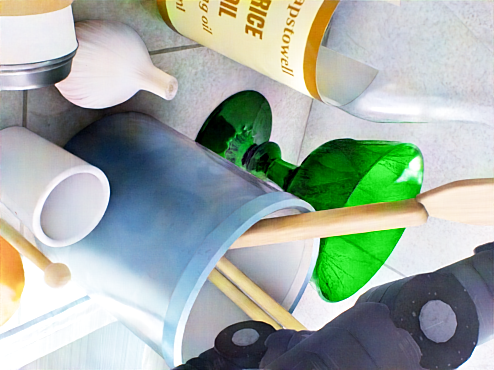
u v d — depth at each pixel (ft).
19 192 1.176
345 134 1.992
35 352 1.618
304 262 1.469
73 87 1.219
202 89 1.648
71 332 1.684
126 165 1.324
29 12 0.970
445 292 0.391
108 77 1.211
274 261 1.511
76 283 1.417
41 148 1.218
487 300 0.401
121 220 1.270
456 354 0.383
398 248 1.975
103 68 1.203
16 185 1.182
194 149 1.381
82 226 1.266
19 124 1.300
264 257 1.526
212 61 1.629
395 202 1.232
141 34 1.425
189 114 1.654
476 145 1.739
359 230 1.290
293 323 1.441
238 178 1.306
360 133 1.958
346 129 1.986
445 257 1.882
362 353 0.365
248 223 1.190
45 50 1.008
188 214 1.225
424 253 1.923
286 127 2.004
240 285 1.467
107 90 1.228
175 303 1.175
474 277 0.405
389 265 2.012
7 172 1.202
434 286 0.390
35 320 1.573
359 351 0.366
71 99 1.254
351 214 1.255
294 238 1.336
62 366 2.291
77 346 2.198
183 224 1.216
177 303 1.172
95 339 2.124
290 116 1.993
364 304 0.393
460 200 1.183
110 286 1.291
